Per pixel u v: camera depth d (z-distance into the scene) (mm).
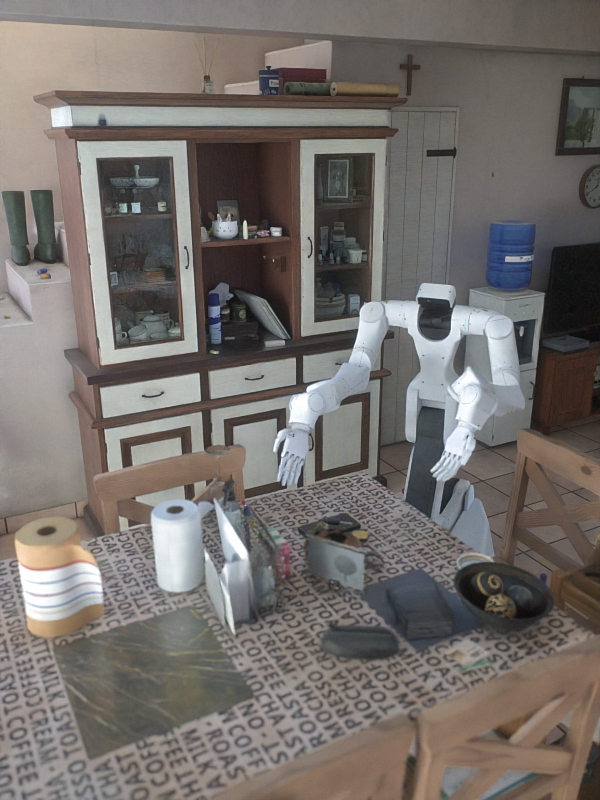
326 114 3304
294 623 1710
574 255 4643
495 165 4366
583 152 4635
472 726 1287
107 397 3169
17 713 1449
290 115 3225
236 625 1704
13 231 3666
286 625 1703
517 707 1334
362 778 1207
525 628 1689
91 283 3042
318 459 3813
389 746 1210
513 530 2513
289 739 1382
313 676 1543
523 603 1682
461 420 2116
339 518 2144
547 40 3994
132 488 2159
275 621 1717
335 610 1756
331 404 2324
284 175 3418
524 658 1591
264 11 3230
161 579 1833
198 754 1351
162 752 1356
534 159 4493
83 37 3816
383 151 3479
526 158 4461
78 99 2761
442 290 2560
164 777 1303
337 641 1604
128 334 3284
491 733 1802
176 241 3136
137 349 3200
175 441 3392
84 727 1413
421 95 3986
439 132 4099
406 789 1659
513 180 4465
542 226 4690
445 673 1549
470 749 1330
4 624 1712
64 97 2726
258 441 3608
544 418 4709
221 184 3585
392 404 4534
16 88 3742
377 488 2353
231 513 2037
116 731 1403
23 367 3425
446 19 3665
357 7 3427
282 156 3404
